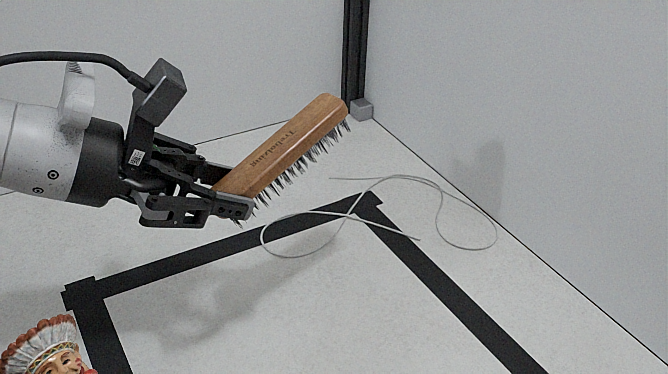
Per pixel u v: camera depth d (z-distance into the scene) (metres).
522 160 0.813
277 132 0.644
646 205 0.669
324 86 1.098
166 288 0.773
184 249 0.829
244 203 0.595
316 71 1.073
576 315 0.756
